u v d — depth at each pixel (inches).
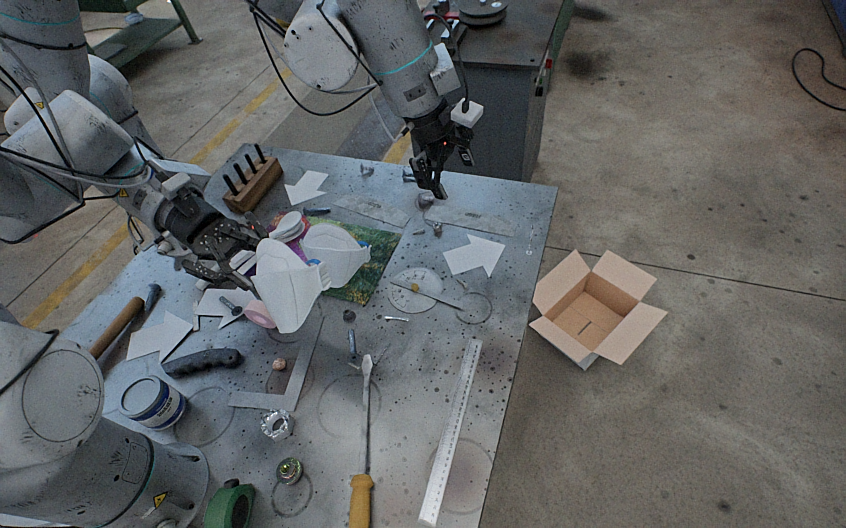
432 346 31.86
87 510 20.54
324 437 28.46
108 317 36.77
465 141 29.71
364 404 29.07
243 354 33.09
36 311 82.60
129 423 30.49
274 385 31.19
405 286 35.29
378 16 20.92
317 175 46.06
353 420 28.97
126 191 25.21
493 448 26.94
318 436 28.54
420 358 31.35
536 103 70.15
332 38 21.77
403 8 21.16
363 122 112.18
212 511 23.78
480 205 40.70
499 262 36.17
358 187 44.18
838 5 112.89
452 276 35.75
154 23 152.36
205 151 111.28
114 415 30.99
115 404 31.54
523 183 42.01
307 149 107.18
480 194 41.65
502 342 31.48
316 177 45.86
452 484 25.90
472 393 29.30
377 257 37.81
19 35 23.31
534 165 89.06
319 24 21.31
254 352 33.10
